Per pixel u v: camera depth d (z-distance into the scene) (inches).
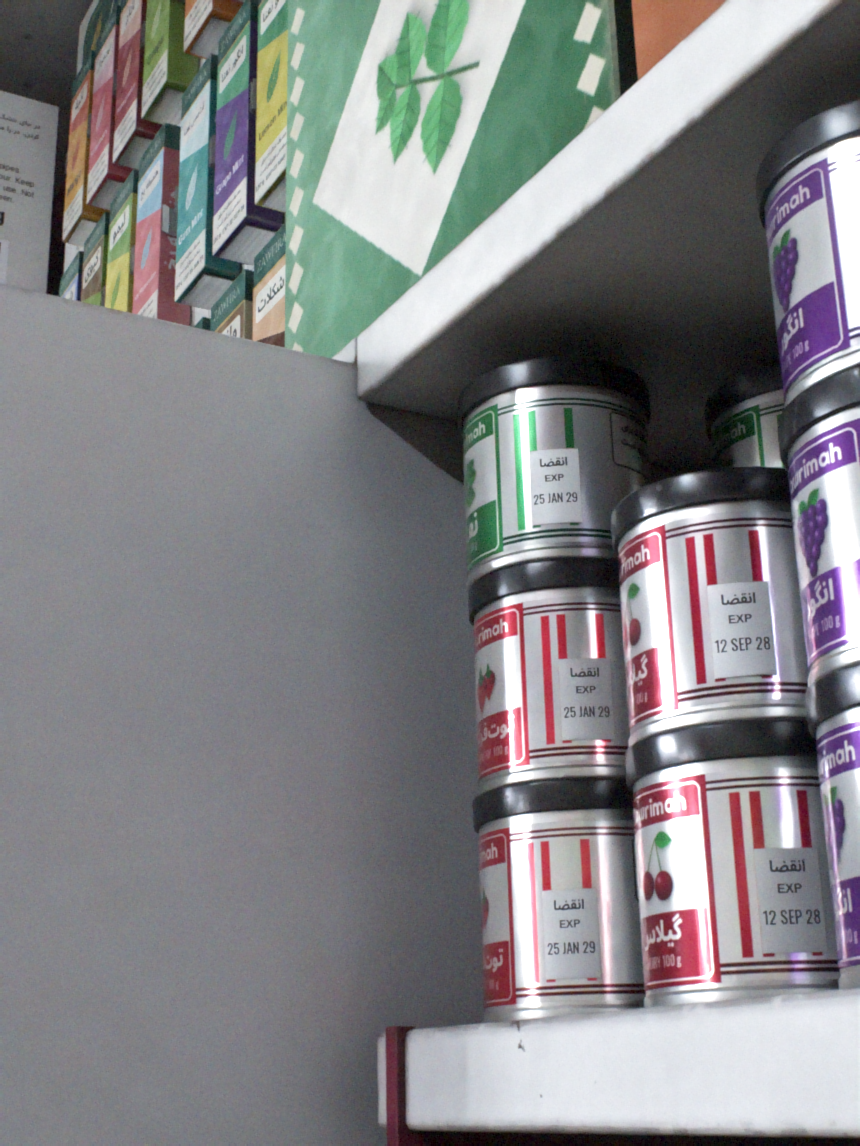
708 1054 13.11
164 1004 17.65
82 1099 16.89
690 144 15.72
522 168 19.16
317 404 21.12
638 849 15.30
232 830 18.68
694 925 14.32
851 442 13.23
